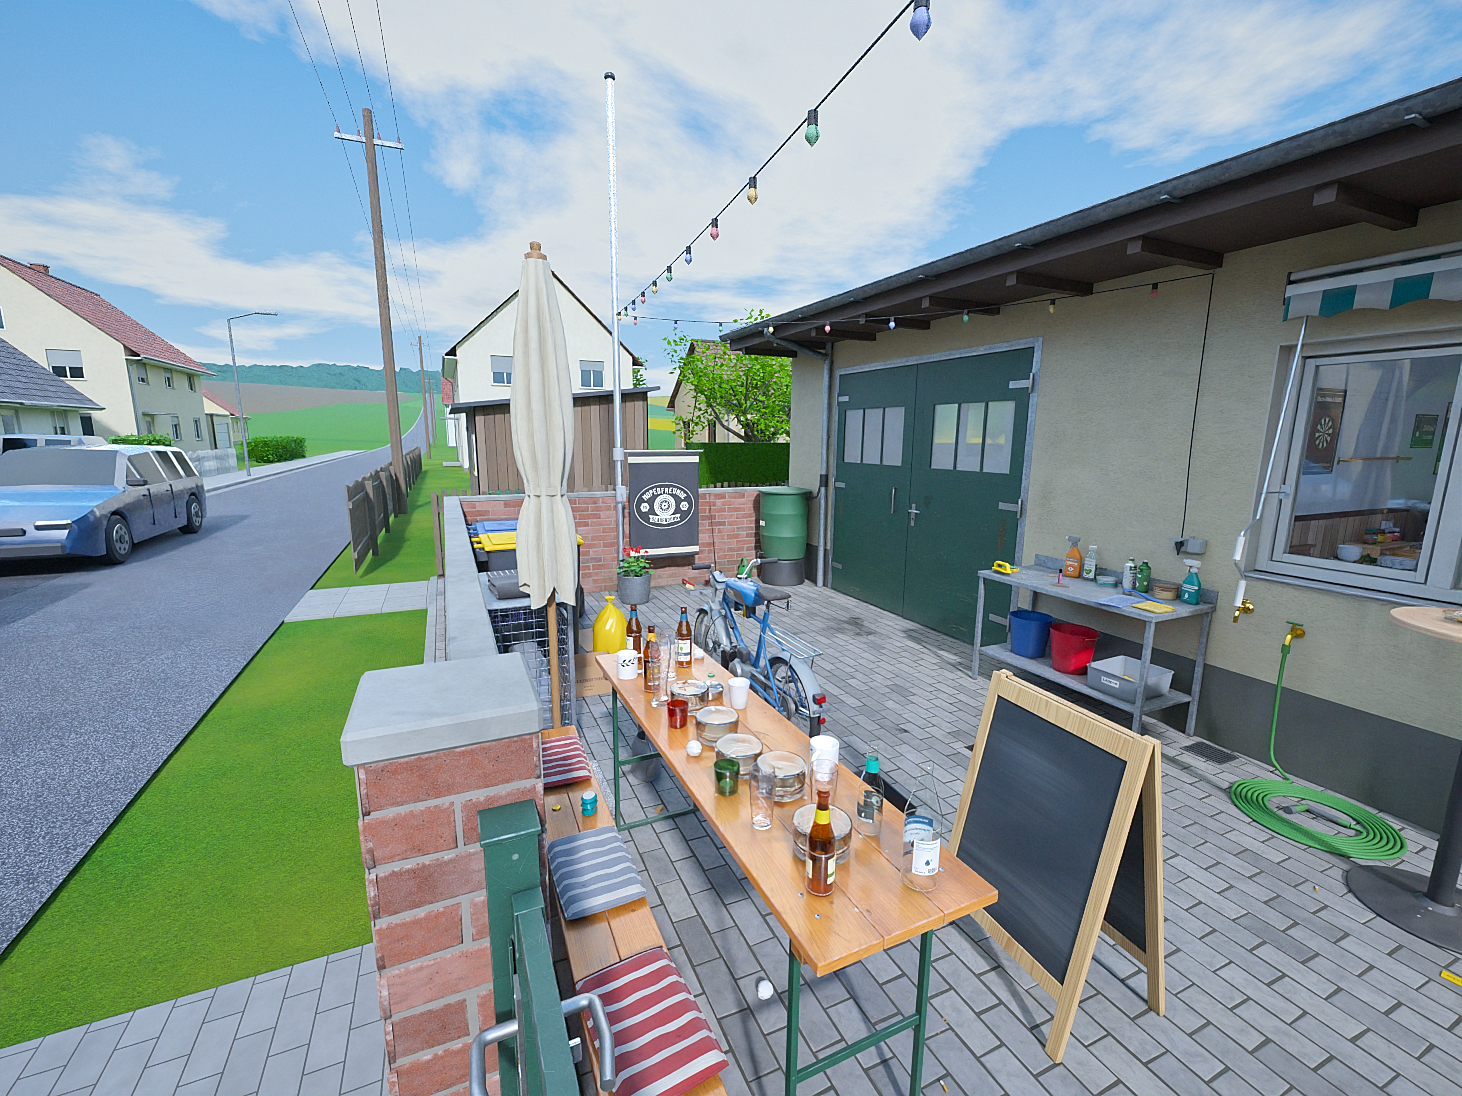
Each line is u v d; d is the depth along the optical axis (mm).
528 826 861
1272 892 2399
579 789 2214
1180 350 3585
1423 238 2680
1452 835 2232
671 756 1870
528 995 740
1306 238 3037
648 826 2772
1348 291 2790
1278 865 2552
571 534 2702
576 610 4428
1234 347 3342
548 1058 632
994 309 4681
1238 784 3122
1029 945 1863
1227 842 2694
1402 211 2629
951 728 3724
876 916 1254
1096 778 1751
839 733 3650
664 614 6035
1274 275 3162
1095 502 4118
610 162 5918
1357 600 2956
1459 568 2743
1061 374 4279
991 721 2118
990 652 4337
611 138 5881
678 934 2177
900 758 3373
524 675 1007
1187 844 2680
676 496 6795
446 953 916
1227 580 3447
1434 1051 1779
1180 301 3568
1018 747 2003
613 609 4704
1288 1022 1865
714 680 2451
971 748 3497
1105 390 4004
